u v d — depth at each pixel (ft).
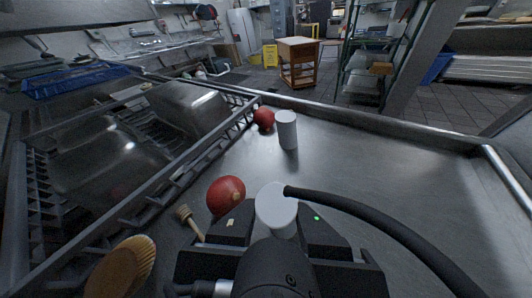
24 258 0.634
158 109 1.652
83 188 0.747
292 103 1.688
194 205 0.952
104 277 0.576
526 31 5.537
